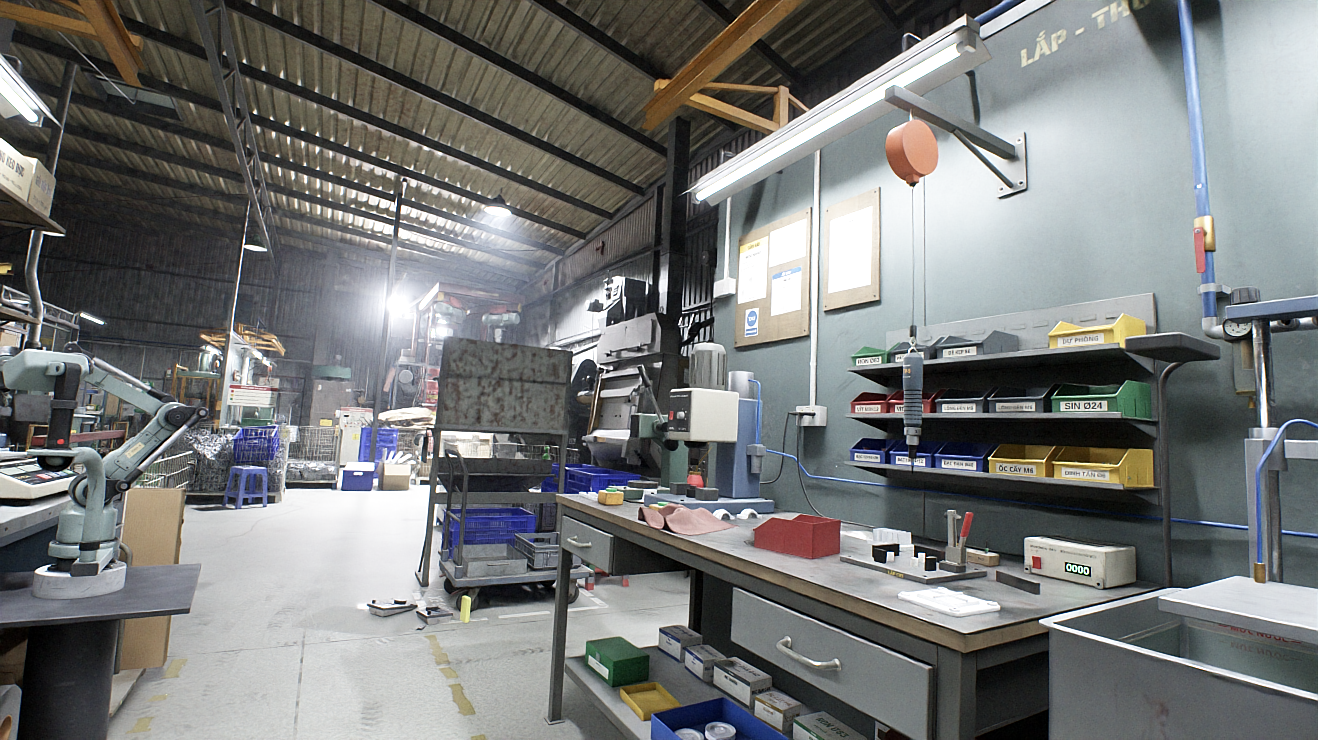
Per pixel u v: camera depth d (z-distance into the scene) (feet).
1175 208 4.057
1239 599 2.508
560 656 7.276
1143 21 4.322
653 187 32.931
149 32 21.001
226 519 18.916
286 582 12.374
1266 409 3.141
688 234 28.588
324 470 28.427
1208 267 3.687
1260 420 3.160
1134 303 4.198
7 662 5.461
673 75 23.265
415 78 24.151
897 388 5.949
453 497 13.219
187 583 4.101
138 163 32.457
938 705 2.857
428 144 28.881
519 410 14.115
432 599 11.894
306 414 47.411
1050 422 4.631
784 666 3.737
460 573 11.068
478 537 13.590
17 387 2.953
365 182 34.350
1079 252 4.598
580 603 12.236
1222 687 2.038
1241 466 3.612
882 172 6.442
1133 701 2.270
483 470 14.130
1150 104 4.244
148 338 42.922
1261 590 2.693
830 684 3.396
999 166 5.229
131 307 42.533
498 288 56.389
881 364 5.443
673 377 16.204
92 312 41.312
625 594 13.102
